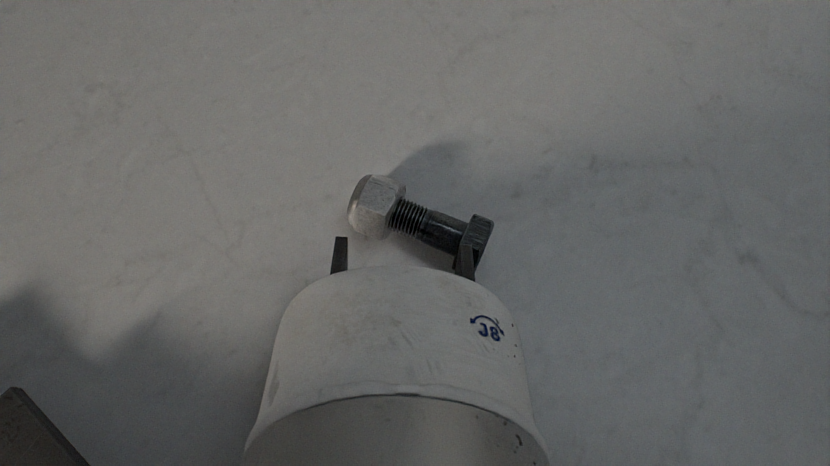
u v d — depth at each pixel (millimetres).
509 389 158
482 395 136
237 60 269
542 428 222
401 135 260
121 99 261
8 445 189
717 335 236
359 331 159
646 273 243
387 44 275
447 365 153
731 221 252
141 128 257
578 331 234
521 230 247
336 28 277
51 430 192
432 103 266
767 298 241
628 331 235
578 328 235
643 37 281
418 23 279
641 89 272
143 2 278
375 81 268
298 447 126
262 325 231
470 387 150
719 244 248
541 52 276
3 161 250
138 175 250
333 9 280
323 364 154
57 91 261
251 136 257
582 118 266
